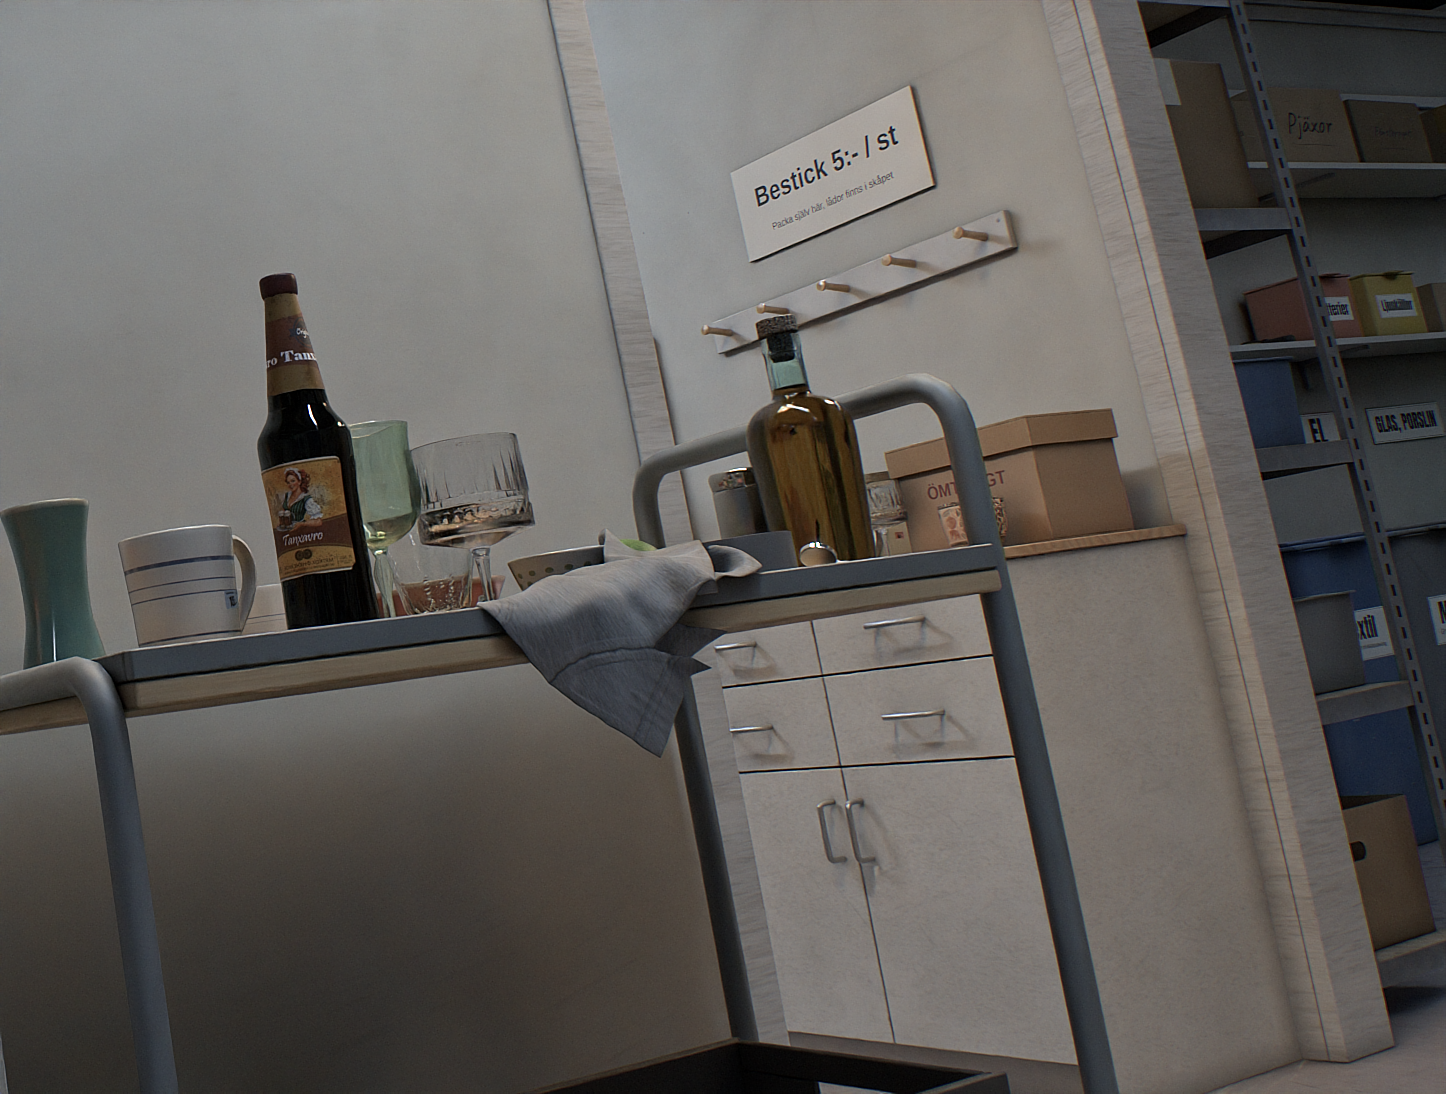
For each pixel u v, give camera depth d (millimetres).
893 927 2910
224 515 1720
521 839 1758
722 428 3882
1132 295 2941
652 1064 1610
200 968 1610
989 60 3188
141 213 1760
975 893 2753
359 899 1682
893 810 2899
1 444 1654
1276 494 5411
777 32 3661
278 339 1278
